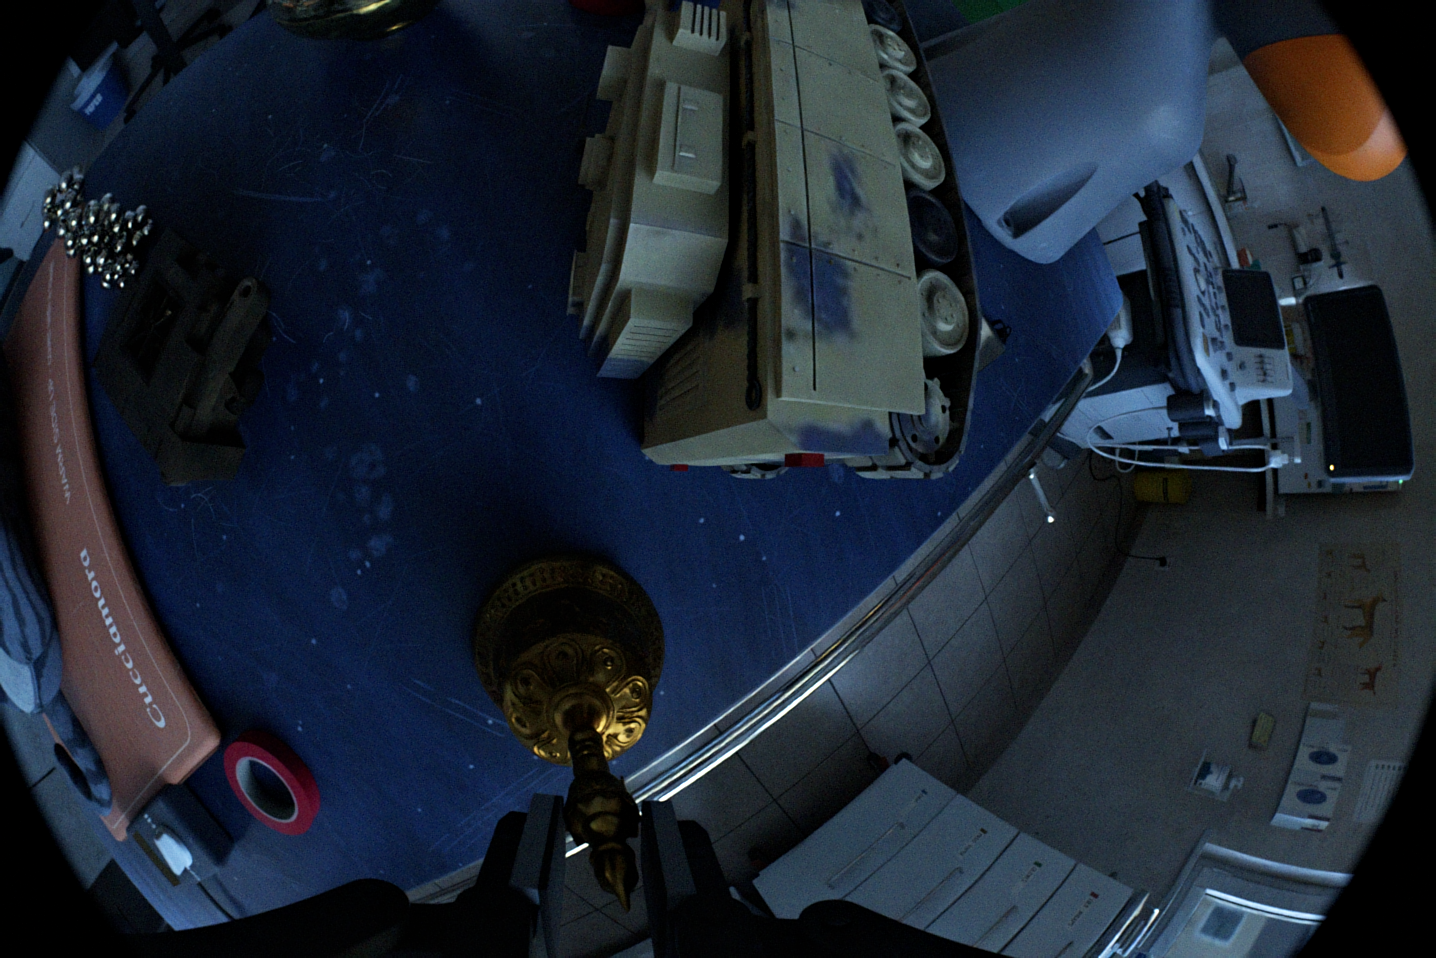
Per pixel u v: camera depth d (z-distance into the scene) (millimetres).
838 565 250
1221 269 652
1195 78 118
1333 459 390
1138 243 1322
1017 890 528
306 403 162
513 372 197
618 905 901
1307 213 572
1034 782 1103
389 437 177
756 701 1053
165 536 124
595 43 210
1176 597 1256
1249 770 485
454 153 185
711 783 1006
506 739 187
